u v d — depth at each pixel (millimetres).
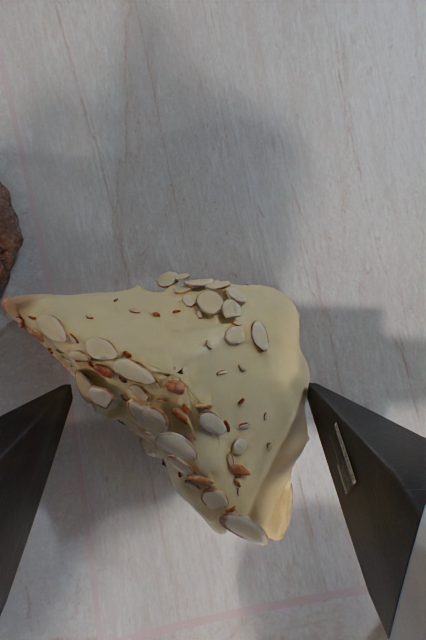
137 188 158
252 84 160
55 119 159
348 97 160
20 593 149
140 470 152
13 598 149
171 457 110
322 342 154
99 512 151
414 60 160
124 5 162
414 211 157
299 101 160
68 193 158
